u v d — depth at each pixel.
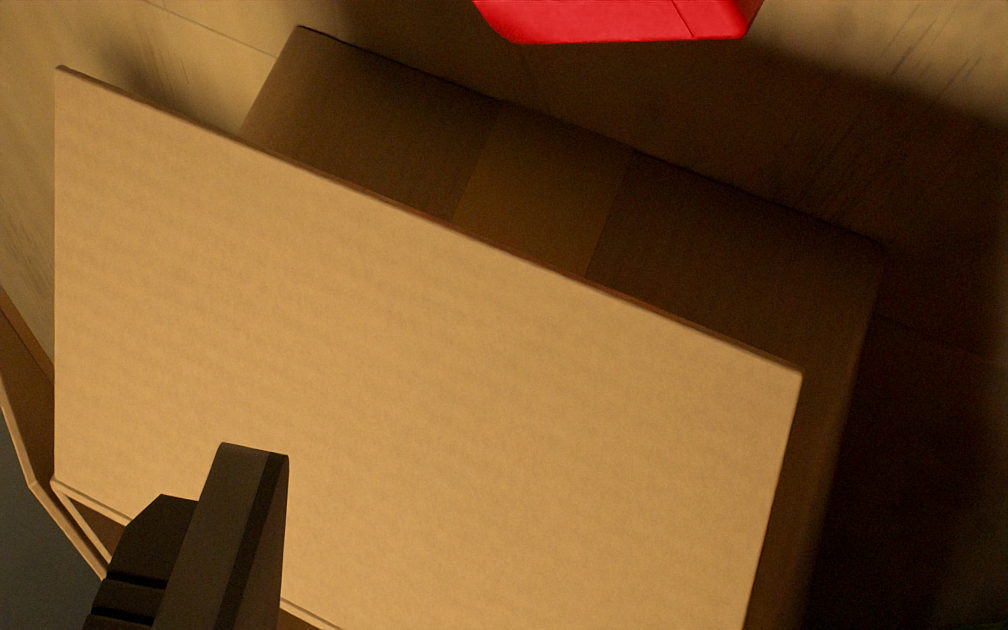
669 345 0.304
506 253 0.315
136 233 0.359
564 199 0.431
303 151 0.450
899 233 0.407
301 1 0.465
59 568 1.136
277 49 0.494
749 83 0.390
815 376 0.395
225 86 0.532
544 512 0.332
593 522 0.327
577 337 0.313
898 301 0.431
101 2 0.529
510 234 0.427
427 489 0.345
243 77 0.520
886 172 0.390
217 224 0.347
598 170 0.434
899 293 0.428
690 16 0.301
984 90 0.350
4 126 0.662
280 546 0.137
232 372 0.360
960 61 0.346
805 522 0.379
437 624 0.358
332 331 0.342
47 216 0.722
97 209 0.362
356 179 0.443
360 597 0.366
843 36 0.359
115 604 0.118
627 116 0.427
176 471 0.380
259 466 0.129
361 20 0.456
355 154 0.448
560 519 0.331
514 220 0.429
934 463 0.491
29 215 0.734
